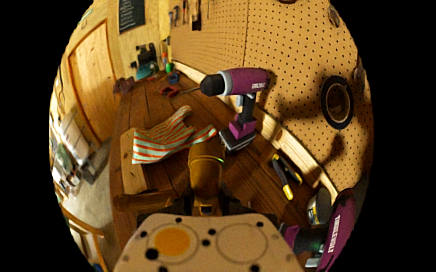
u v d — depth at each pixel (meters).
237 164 0.341
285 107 0.294
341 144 0.120
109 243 0.410
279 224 0.203
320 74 0.140
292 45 0.179
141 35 1.047
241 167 0.334
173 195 0.232
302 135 0.263
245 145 0.372
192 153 0.124
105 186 0.924
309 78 0.180
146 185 0.244
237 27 0.302
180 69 0.946
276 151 0.372
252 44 0.295
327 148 0.177
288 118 0.297
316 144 0.217
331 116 0.120
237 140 0.338
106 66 0.913
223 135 0.356
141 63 0.995
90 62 0.573
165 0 0.642
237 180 0.306
